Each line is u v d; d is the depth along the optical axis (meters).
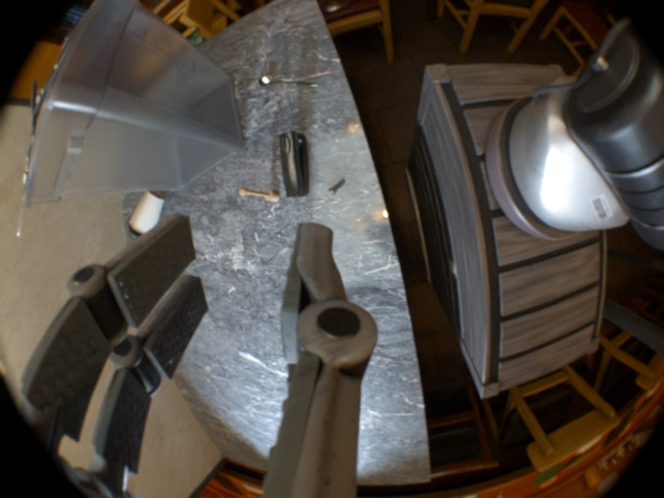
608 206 0.109
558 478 0.300
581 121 0.078
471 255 0.298
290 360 0.053
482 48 0.873
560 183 0.140
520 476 0.365
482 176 0.254
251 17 0.402
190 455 0.490
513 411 0.651
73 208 0.372
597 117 0.060
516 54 0.818
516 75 0.212
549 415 0.579
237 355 0.500
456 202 0.332
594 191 0.115
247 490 0.684
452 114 0.249
